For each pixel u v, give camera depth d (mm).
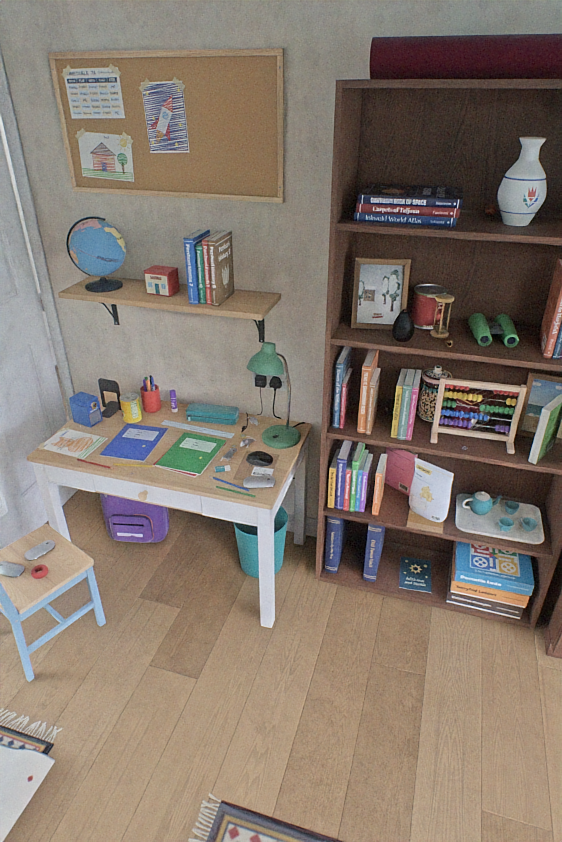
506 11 1498
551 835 1582
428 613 2240
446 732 1832
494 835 1582
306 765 1746
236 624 2198
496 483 2183
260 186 1905
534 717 1874
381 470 2022
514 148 1623
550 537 1997
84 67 1882
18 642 1893
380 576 2304
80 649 2103
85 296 2070
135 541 2518
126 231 2146
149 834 1587
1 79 1979
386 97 1655
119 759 1762
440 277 1863
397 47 1416
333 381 1931
